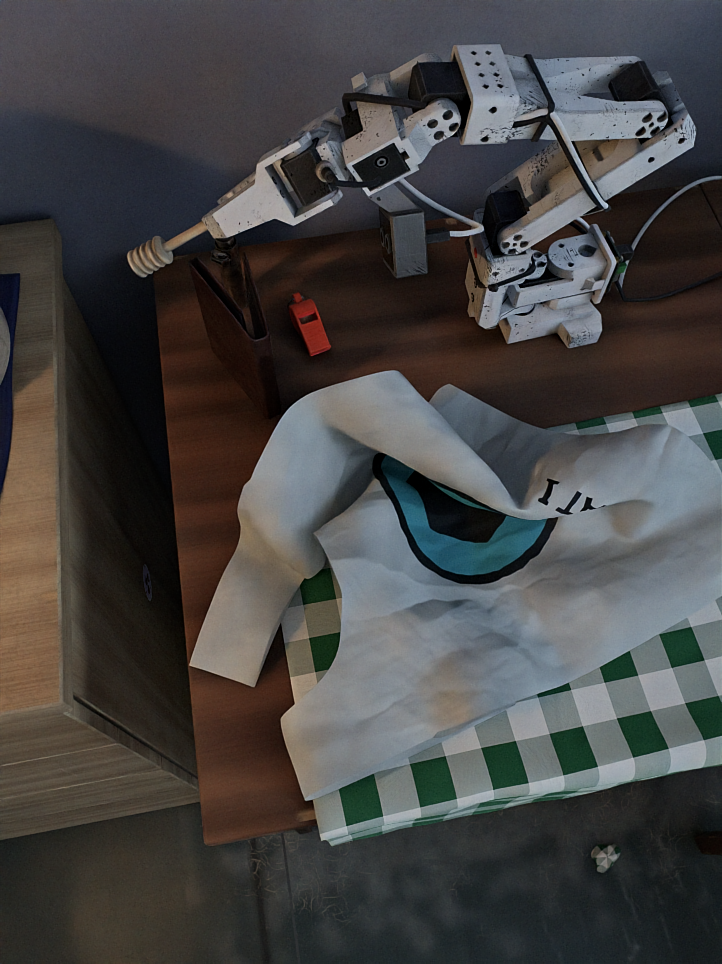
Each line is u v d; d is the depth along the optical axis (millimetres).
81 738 655
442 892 1181
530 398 668
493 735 546
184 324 703
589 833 1216
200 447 648
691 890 1181
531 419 659
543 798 645
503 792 528
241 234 786
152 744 825
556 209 551
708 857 1201
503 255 601
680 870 1193
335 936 1156
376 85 489
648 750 535
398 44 636
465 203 803
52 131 649
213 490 631
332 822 517
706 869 1193
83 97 628
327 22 609
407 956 1145
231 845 1210
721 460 640
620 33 663
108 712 679
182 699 1039
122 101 637
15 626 541
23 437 607
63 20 572
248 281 603
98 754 726
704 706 554
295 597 590
